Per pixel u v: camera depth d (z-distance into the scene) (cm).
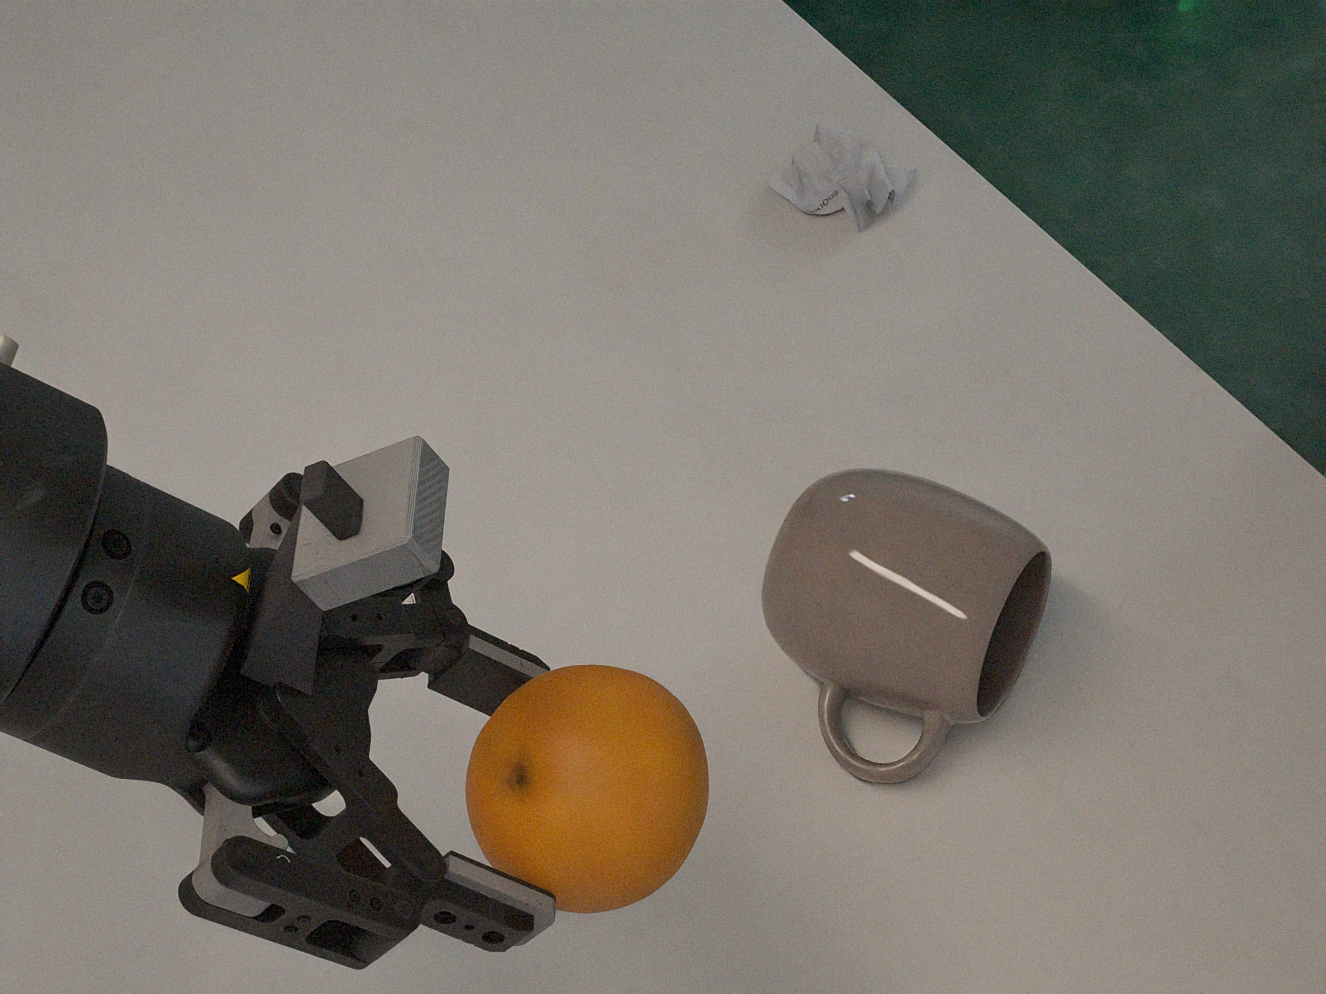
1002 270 131.6
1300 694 112.7
